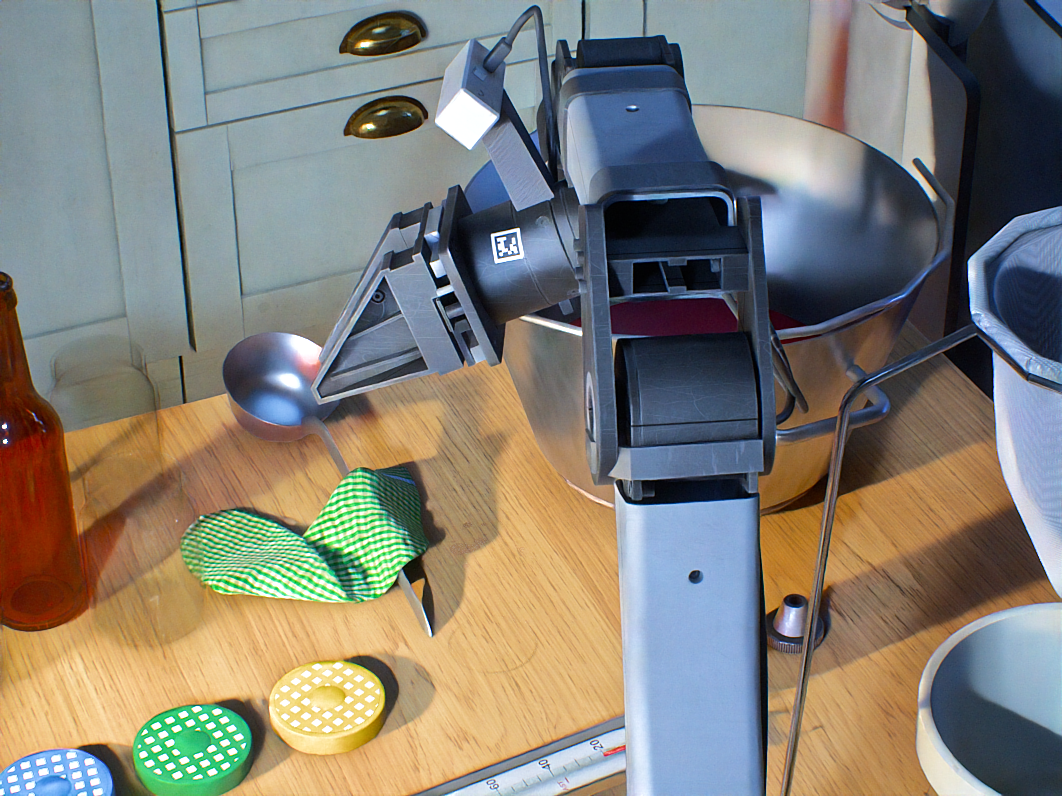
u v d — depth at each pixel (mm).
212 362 3049
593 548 1634
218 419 1755
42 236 2795
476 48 1358
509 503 1674
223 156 2828
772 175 1742
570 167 1246
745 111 1737
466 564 1621
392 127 2869
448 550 1633
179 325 2922
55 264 2821
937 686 1381
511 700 1512
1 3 2629
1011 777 1436
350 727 1472
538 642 1557
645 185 1121
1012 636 1421
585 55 1284
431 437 1737
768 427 1088
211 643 1556
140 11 2692
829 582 1605
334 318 3009
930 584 1603
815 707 1506
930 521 1657
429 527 1653
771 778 1456
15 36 2656
